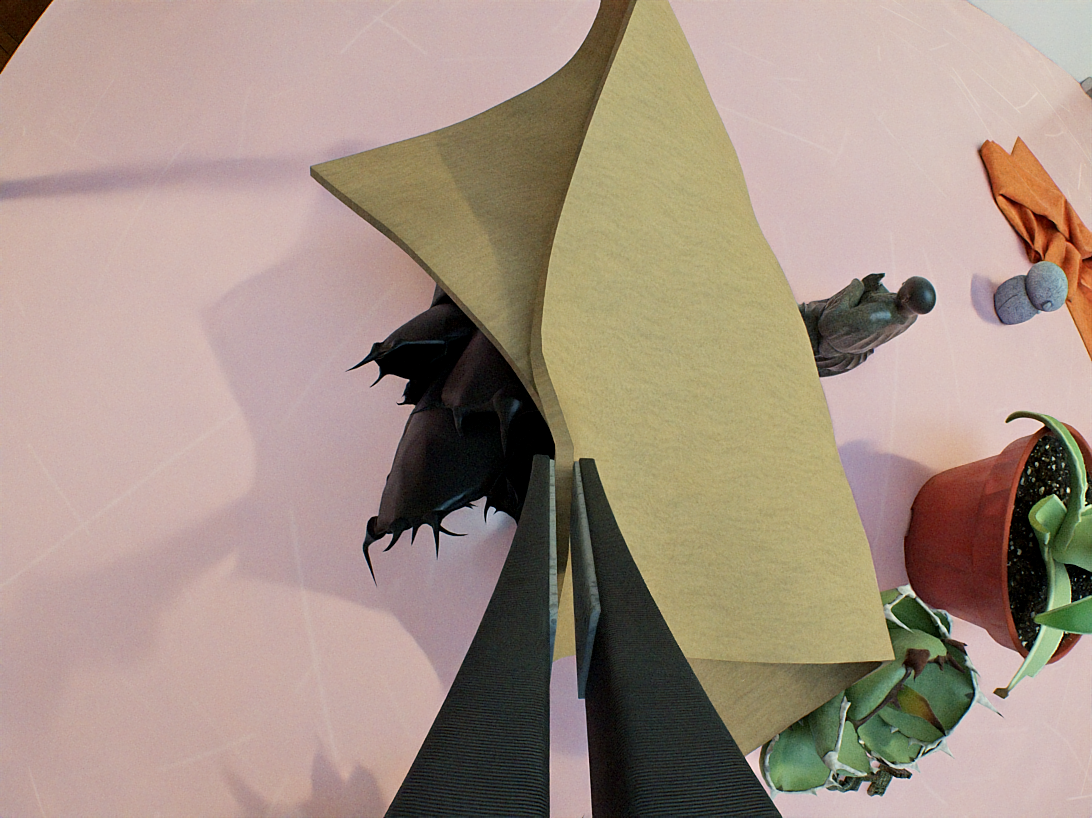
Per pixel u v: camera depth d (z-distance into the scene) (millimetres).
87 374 258
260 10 322
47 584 229
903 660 136
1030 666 168
